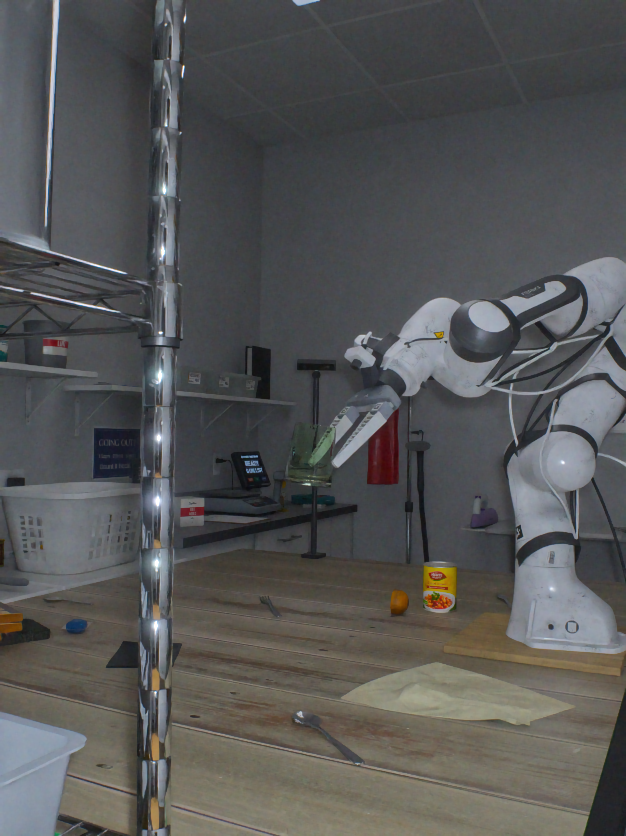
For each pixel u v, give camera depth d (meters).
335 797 0.822
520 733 1.007
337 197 4.221
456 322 1.184
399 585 2.011
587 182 3.640
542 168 3.736
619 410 1.432
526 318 1.195
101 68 3.204
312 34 3.161
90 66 3.144
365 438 1.159
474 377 1.228
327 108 3.896
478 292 3.862
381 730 1.014
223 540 3.014
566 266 3.676
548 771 0.890
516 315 1.190
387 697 1.141
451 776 0.876
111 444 3.279
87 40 3.125
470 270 3.883
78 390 2.981
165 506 0.540
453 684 1.204
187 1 2.920
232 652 1.371
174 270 0.546
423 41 3.202
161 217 0.541
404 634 1.513
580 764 0.909
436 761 0.917
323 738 0.985
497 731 1.014
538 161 3.745
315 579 2.079
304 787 0.844
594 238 3.621
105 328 0.582
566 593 1.388
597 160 3.622
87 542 2.317
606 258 1.361
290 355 4.325
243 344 4.256
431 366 1.255
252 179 4.333
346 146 4.205
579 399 1.428
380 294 4.096
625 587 2.009
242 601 1.791
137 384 3.439
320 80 3.582
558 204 3.698
